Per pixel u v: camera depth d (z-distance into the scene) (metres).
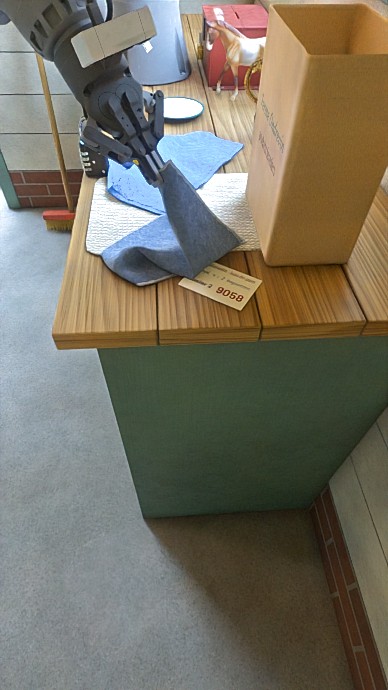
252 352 0.592
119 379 0.624
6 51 1.717
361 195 0.509
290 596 1.091
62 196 2.241
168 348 0.571
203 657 1.006
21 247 2.047
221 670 0.991
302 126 0.436
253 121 0.833
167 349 0.573
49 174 2.139
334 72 0.400
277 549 1.164
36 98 1.859
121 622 1.049
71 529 1.191
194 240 0.545
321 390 0.692
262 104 0.573
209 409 0.717
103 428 1.403
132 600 1.080
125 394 0.659
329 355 0.612
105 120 0.469
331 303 0.544
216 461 0.905
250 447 0.858
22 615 1.057
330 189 0.499
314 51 0.559
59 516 1.214
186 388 0.657
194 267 0.552
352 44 0.555
